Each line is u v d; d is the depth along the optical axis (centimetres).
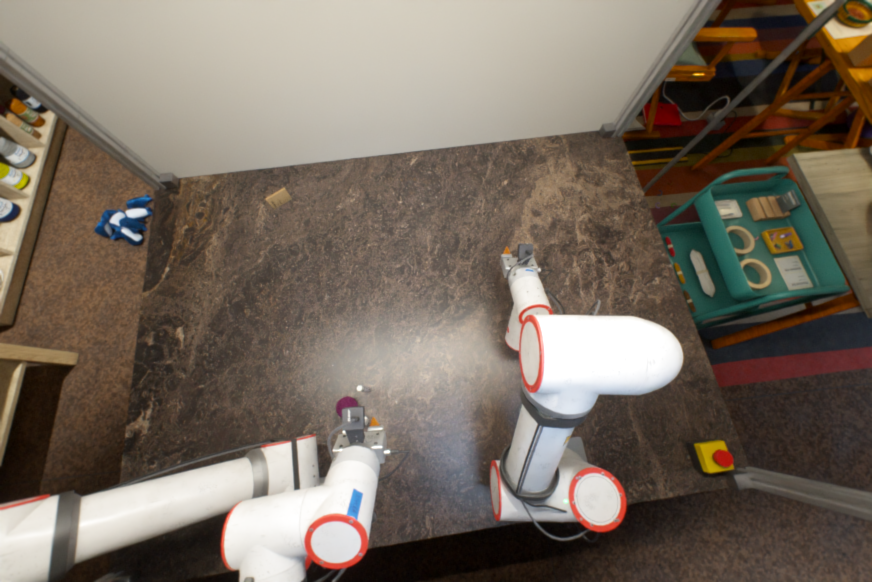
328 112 101.5
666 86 227.4
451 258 109.8
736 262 107.0
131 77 83.6
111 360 170.5
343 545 42.3
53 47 75.0
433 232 112.7
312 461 74.6
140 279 183.7
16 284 179.4
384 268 108.7
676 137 214.6
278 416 94.9
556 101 109.9
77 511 50.4
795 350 173.7
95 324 176.0
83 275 184.2
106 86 84.8
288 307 104.5
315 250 110.5
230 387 97.2
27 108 192.8
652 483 90.3
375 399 96.4
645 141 213.5
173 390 96.9
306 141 111.0
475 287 106.8
